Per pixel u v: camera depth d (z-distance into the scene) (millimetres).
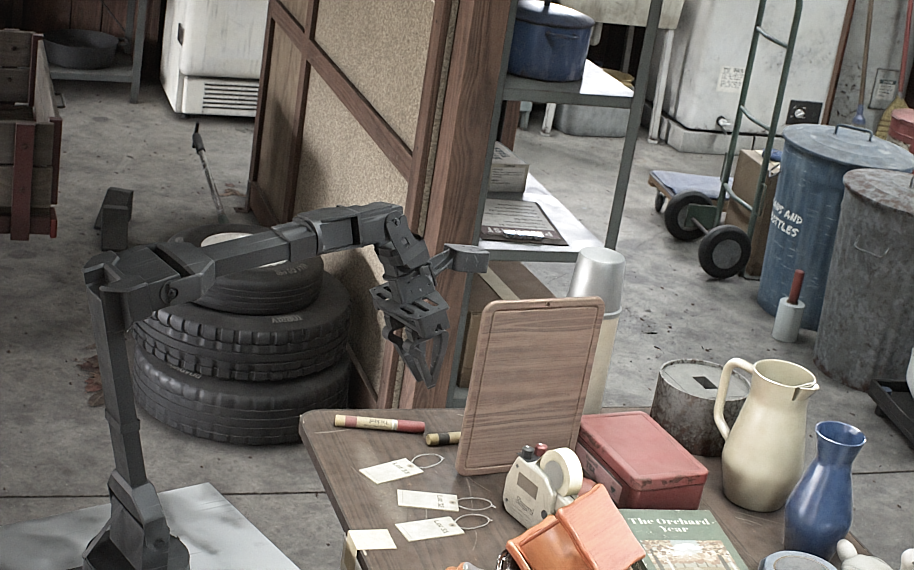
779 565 2068
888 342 4620
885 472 4195
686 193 5695
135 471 1685
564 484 2062
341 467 2208
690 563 2048
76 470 3514
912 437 4295
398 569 1978
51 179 3951
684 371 2490
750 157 5553
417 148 3541
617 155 6746
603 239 5653
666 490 2199
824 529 2100
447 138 3453
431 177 3550
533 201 4097
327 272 4060
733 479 2267
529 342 2189
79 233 4887
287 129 4865
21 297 4358
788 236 5082
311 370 3766
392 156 3731
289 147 4833
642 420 2353
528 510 2118
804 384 2216
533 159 6477
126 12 6665
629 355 4678
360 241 1751
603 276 2304
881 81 7328
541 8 3668
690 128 6942
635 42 7438
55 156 3960
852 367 4697
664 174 5997
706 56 6815
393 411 2402
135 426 1661
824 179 4929
